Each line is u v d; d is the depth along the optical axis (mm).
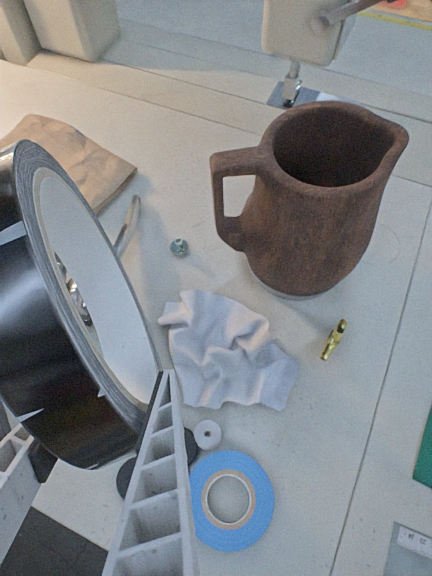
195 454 373
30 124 546
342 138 365
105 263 175
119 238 462
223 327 437
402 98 608
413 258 476
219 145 570
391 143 329
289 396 404
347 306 449
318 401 401
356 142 357
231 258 481
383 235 492
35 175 112
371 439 383
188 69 652
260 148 327
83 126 594
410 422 390
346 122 349
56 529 1013
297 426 390
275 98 614
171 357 426
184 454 98
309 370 416
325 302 452
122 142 577
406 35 683
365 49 667
